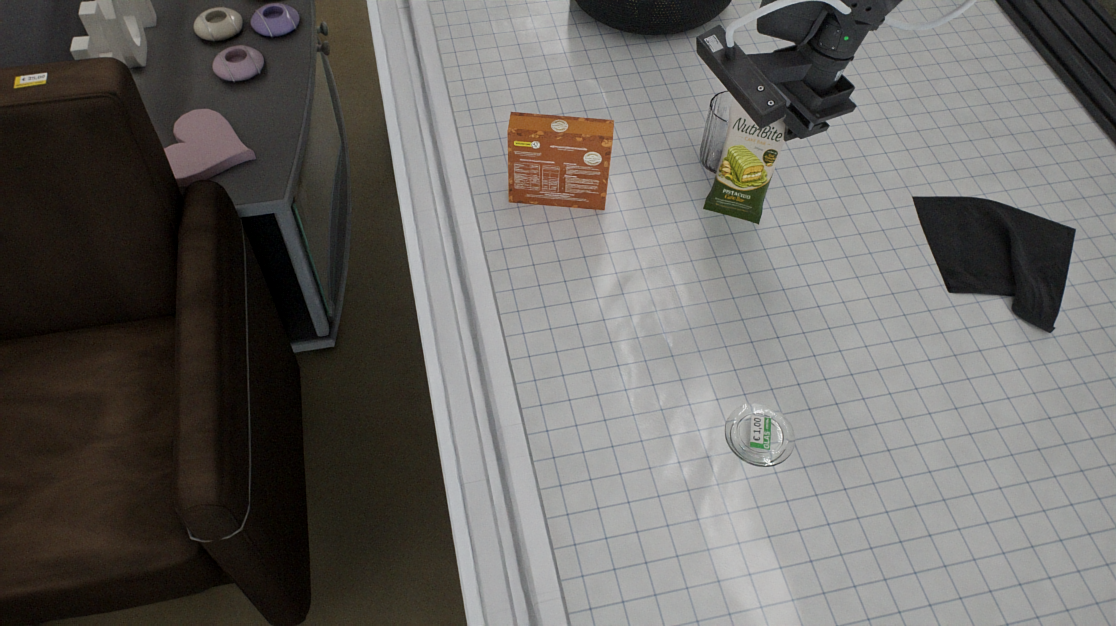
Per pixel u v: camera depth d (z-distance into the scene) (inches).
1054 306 42.47
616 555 34.93
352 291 80.55
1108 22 53.34
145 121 48.79
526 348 40.55
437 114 17.88
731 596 34.08
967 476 37.26
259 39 70.07
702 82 51.66
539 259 43.63
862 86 51.77
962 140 49.27
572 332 41.12
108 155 47.57
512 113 42.41
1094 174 47.93
